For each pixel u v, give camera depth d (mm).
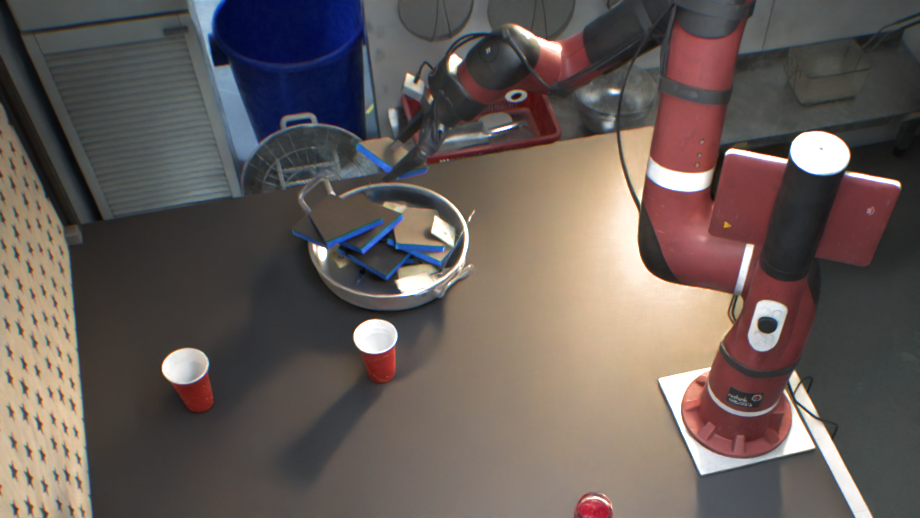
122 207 2927
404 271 2050
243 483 1809
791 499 1838
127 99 2658
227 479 1812
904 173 3350
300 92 2853
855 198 1469
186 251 2086
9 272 1619
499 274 2089
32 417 1556
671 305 2064
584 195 2217
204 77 2663
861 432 2804
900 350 2960
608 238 2153
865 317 3020
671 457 1874
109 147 2767
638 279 2097
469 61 1686
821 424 1930
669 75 1504
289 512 1782
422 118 1859
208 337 1974
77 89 2601
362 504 1796
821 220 1465
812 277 1658
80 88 2603
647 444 1887
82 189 2923
